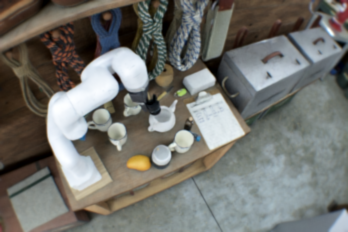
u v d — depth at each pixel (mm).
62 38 646
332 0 2134
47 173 1320
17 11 400
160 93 1259
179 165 1065
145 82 667
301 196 1756
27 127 1152
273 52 1193
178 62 980
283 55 1251
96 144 1087
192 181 1813
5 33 430
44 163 1364
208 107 1230
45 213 1185
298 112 2228
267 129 2098
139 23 793
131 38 1015
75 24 795
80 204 931
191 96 1263
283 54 1263
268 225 1625
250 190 1789
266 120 2148
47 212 1191
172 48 989
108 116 1111
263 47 1271
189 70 1354
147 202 1703
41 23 446
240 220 1653
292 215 1664
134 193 1634
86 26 831
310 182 1827
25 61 635
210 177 1837
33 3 419
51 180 1300
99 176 987
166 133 1143
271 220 1648
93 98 571
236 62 1182
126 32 967
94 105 585
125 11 863
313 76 1579
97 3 485
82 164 841
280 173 1873
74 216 1215
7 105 931
